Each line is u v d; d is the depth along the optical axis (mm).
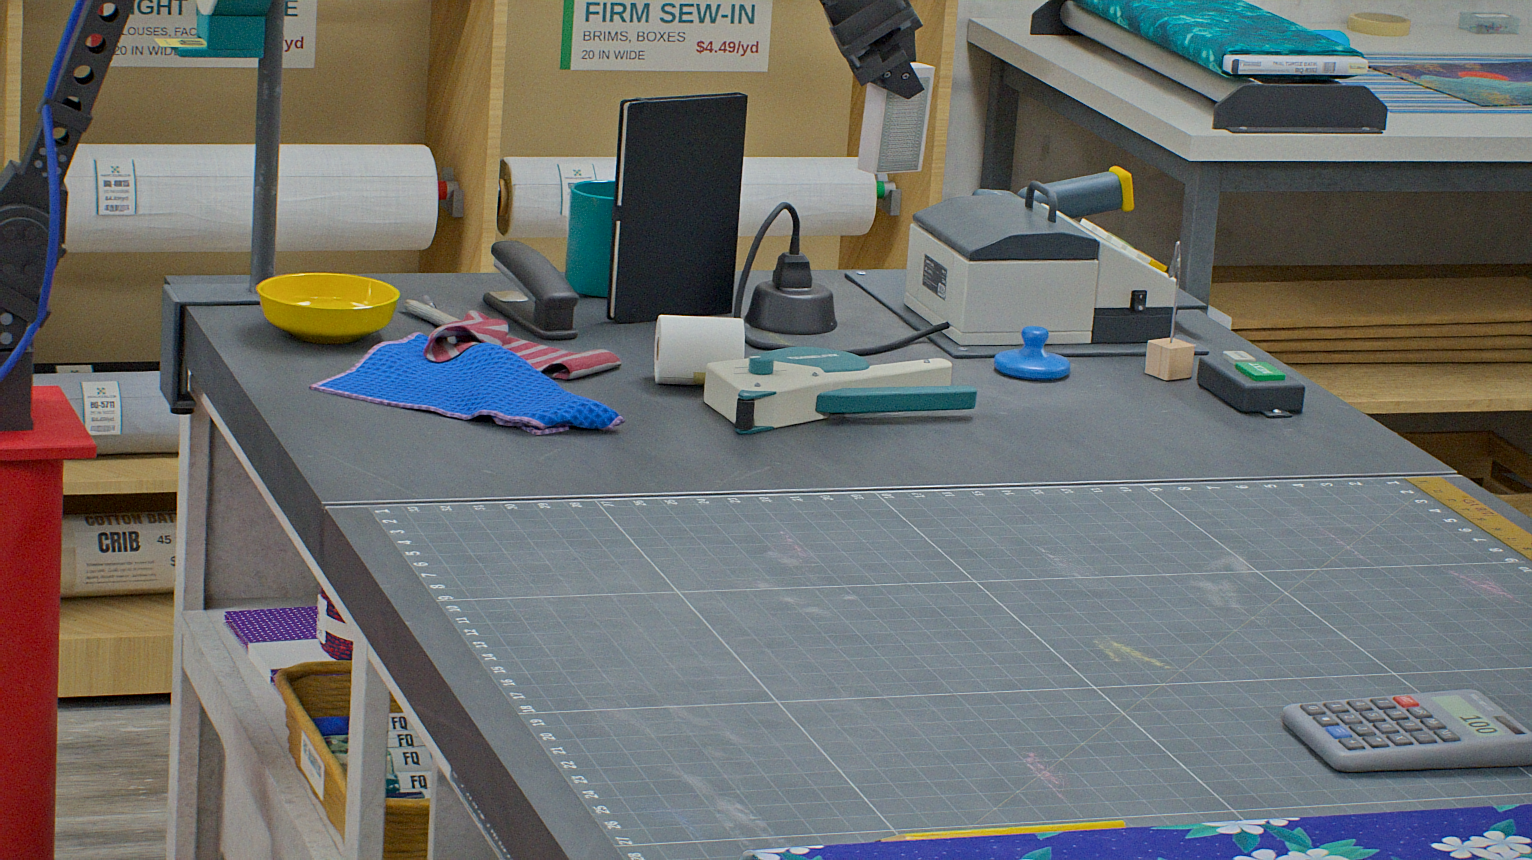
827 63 5542
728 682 2662
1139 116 5047
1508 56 5612
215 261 5345
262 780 3293
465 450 3145
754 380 3281
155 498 5412
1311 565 3011
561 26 5405
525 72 5407
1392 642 2845
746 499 3071
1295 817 2359
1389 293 5390
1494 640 2866
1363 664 2793
